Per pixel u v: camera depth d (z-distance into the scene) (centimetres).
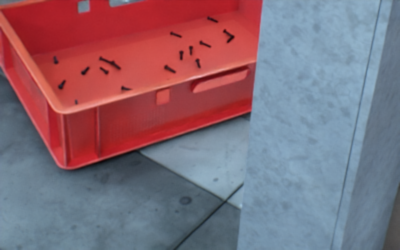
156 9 147.2
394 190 46.0
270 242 42.0
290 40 35.0
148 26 147.8
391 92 36.1
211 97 117.4
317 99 35.4
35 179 103.7
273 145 38.7
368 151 36.3
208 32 149.9
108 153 108.4
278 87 36.8
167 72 133.6
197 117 118.0
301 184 38.5
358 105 34.0
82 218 97.3
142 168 108.1
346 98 34.3
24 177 103.9
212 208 101.5
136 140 112.0
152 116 111.5
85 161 106.2
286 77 36.1
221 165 110.3
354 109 34.2
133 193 102.8
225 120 121.6
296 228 40.1
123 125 108.8
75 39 138.6
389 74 34.5
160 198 102.3
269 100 37.5
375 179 40.0
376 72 32.6
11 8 127.8
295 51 35.1
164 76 132.2
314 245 39.8
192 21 153.8
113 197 101.6
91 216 97.8
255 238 42.7
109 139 108.6
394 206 47.7
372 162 37.9
